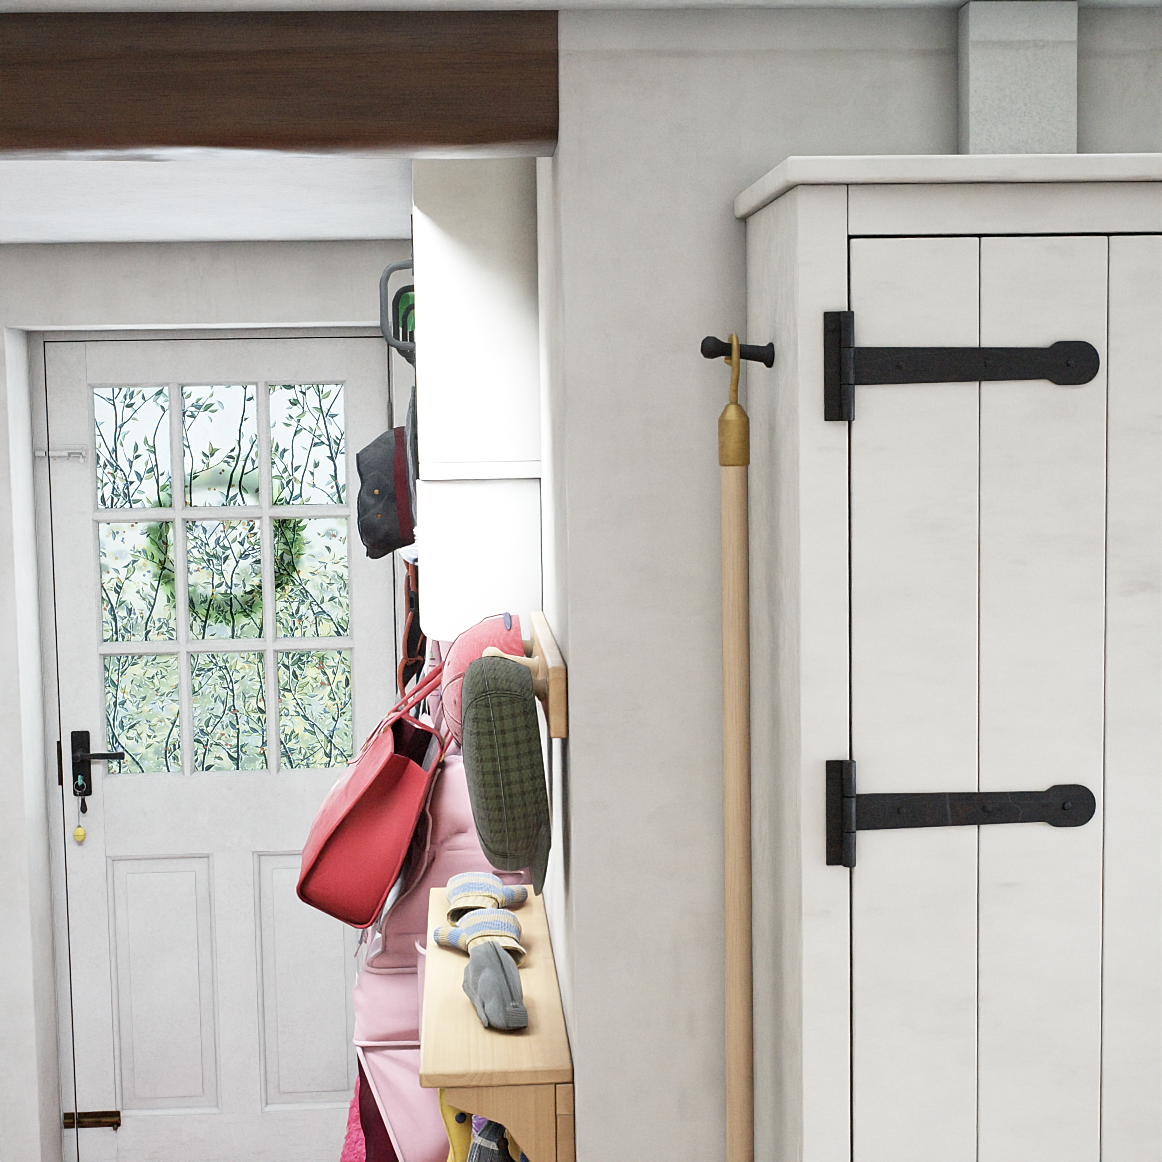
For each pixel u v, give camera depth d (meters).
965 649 1.501
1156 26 1.737
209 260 3.953
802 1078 1.525
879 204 1.466
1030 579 1.499
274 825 4.293
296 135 1.712
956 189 1.468
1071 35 1.691
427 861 2.598
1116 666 1.510
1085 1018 1.535
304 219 3.520
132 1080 4.335
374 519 3.041
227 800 4.282
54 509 4.199
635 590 1.752
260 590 4.264
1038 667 1.506
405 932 2.590
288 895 4.315
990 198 1.471
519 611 2.270
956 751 1.508
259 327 4.168
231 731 4.288
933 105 1.730
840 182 1.456
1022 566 1.498
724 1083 1.800
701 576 1.755
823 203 1.462
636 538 1.748
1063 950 1.528
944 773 1.509
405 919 2.583
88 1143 4.331
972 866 1.517
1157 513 1.501
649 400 1.737
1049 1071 1.537
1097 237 1.479
